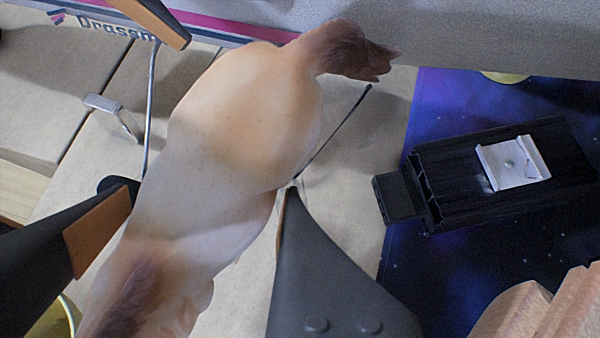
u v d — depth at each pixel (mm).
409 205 316
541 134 329
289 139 129
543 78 414
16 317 92
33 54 435
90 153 379
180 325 139
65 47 438
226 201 129
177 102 404
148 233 129
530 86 409
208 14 239
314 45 140
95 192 361
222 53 431
